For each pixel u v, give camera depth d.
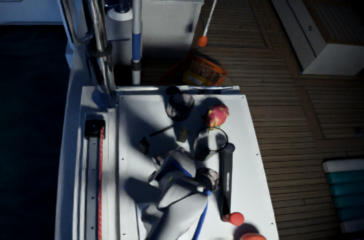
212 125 0.944
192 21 1.845
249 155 0.953
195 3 1.696
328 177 1.795
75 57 1.373
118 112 1.037
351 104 2.194
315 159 1.902
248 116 1.034
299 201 1.736
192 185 0.522
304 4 2.140
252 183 0.902
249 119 1.028
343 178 1.752
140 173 0.883
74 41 0.671
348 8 2.182
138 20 0.793
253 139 0.987
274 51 2.400
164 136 0.957
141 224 0.792
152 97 1.034
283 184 1.786
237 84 2.166
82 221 0.804
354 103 2.203
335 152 1.947
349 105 2.186
